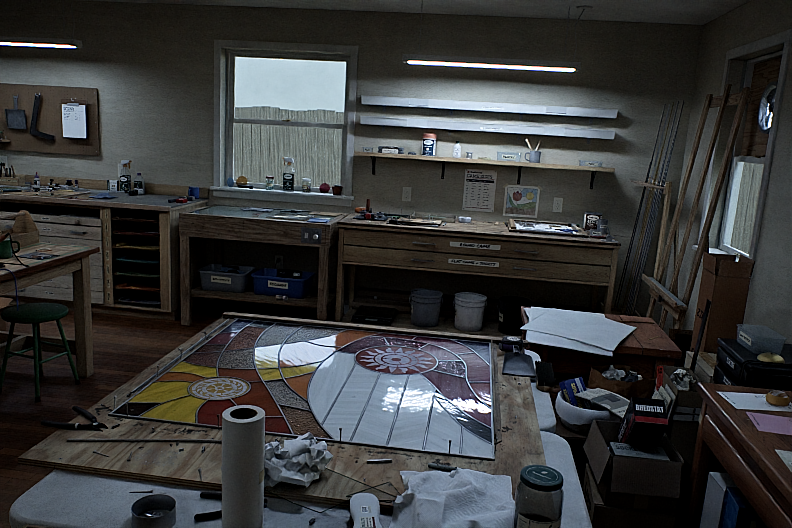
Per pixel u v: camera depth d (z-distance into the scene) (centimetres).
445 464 159.5
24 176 550.2
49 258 345.6
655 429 234.5
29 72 551.7
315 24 514.1
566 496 151.9
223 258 561.8
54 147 559.2
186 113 541.2
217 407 182.5
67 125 549.6
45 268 344.7
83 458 151.9
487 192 521.9
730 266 288.9
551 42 494.5
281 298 496.9
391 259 477.9
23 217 383.3
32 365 403.7
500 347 245.1
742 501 199.0
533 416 190.2
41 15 540.8
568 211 517.2
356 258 481.1
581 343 310.3
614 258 457.3
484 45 501.1
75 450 155.3
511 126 498.8
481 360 233.8
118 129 551.4
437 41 504.9
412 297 491.3
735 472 193.9
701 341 301.7
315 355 228.7
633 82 492.6
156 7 527.4
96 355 427.1
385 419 181.4
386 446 165.5
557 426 272.9
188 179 552.1
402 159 525.9
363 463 157.6
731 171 428.2
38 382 353.4
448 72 508.3
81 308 381.5
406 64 511.2
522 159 514.0
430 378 213.7
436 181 525.9
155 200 515.4
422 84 512.6
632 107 496.1
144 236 544.7
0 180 543.7
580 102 500.2
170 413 177.0
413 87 513.9
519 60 448.0
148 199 519.0
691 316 451.6
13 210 516.8
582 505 148.5
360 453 162.4
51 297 513.0
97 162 559.5
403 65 511.6
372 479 150.6
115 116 549.5
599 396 271.8
